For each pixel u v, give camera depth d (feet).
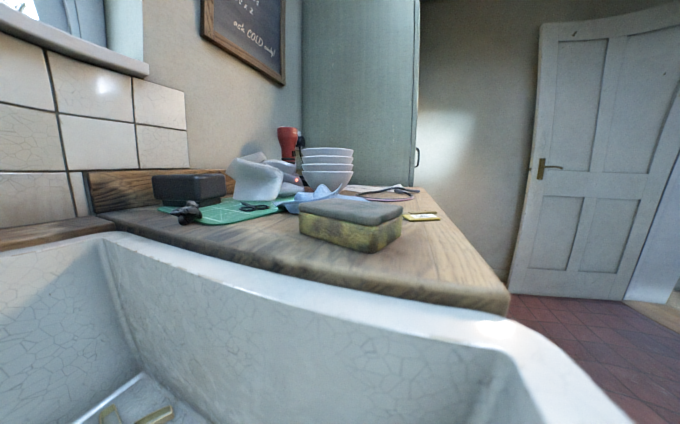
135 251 0.589
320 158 1.628
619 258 3.826
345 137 2.853
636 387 2.234
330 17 2.600
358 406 0.373
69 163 0.813
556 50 3.555
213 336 0.504
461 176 5.300
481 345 0.273
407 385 0.326
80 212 0.868
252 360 0.463
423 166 5.593
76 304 0.612
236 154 1.918
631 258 3.710
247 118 2.009
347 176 1.750
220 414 0.605
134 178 1.086
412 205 1.253
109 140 0.968
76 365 0.597
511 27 4.220
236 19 1.674
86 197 0.891
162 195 1.056
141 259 0.581
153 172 1.188
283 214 0.983
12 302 0.482
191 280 0.491
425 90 5.209
